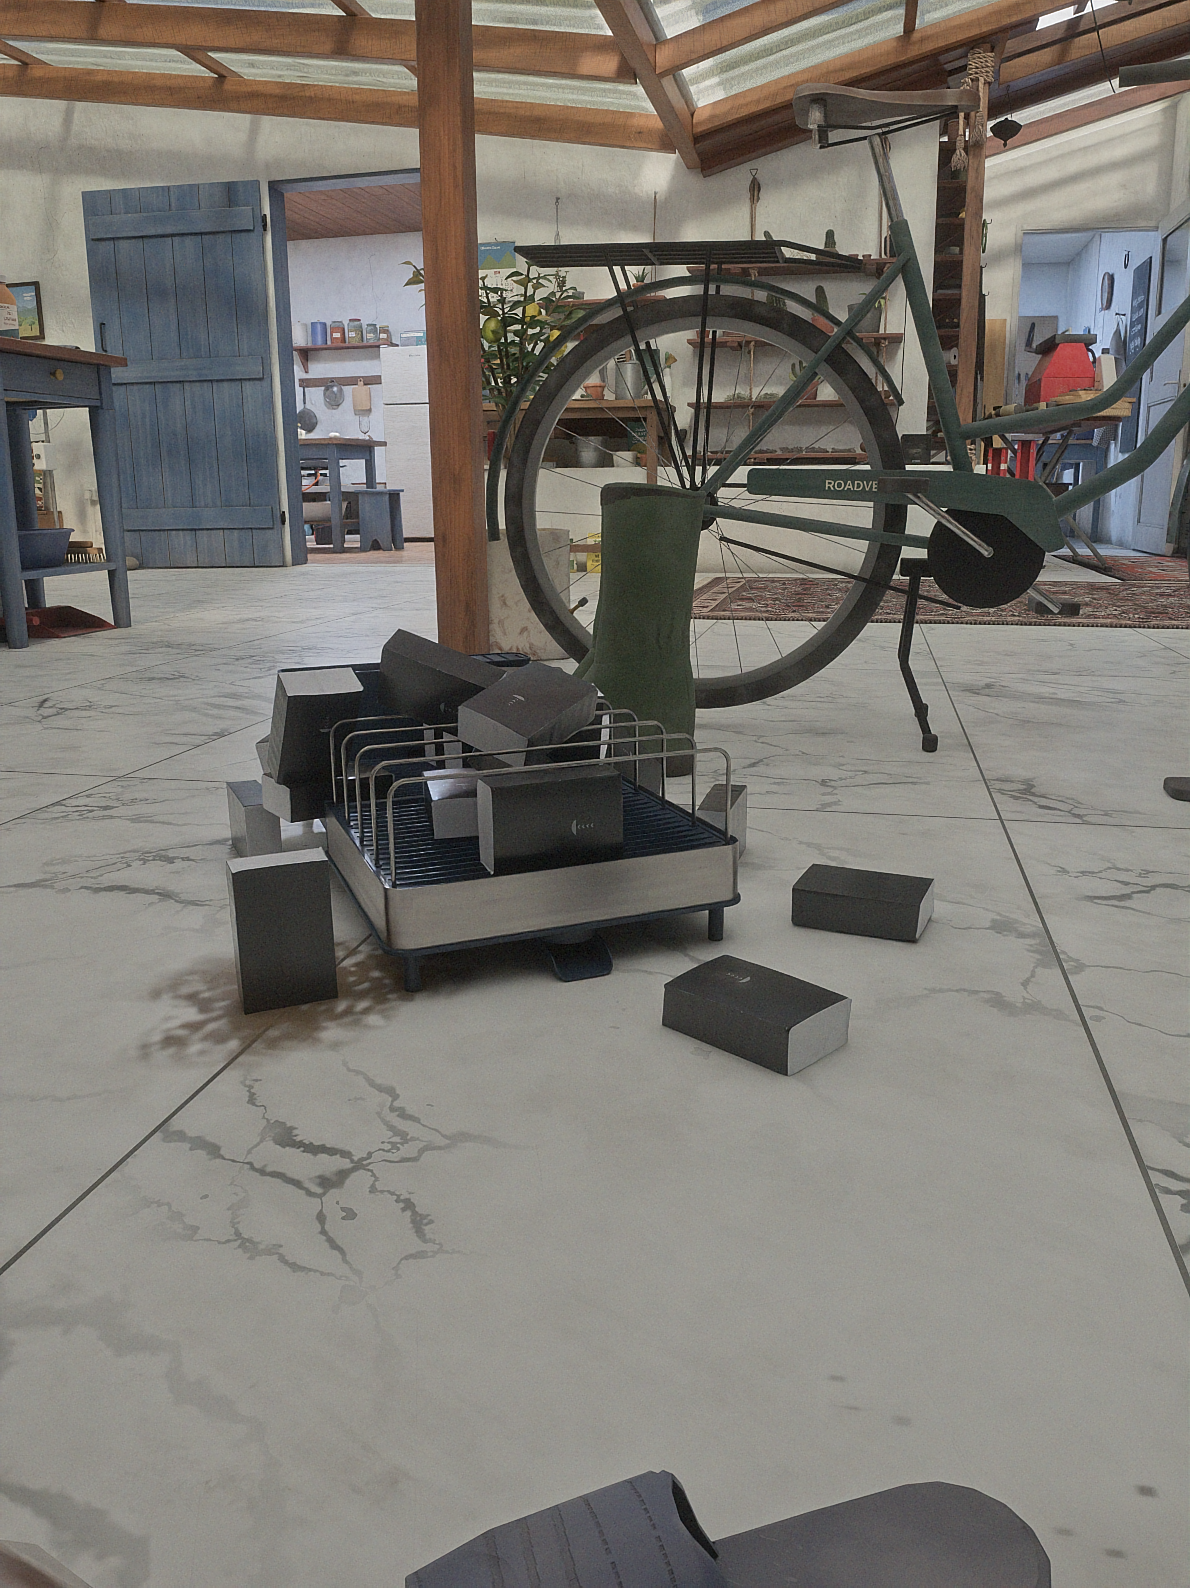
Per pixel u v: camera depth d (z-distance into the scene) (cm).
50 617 350.1
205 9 442.3
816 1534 40.3
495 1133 71.8
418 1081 78.3
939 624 339.9
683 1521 39.7
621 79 418.4
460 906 90.9
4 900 113.7
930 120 166.9
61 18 455.1
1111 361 537.3
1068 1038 83.3
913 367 545.7
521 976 95.3
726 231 548.1
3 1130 72.0
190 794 153.9
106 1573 41.6
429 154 223.9
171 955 99.9
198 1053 82.3
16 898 114.3
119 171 603.5
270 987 88.6
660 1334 54.3
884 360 526.2
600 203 557.1
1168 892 113.2
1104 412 507.5
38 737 191.7
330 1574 41.7
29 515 349.2
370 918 96.1
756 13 402.4
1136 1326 54.0
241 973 87.4
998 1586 38.0
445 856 98.8
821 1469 46.4
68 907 111.7
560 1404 50.0
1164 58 553.8
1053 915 107.5
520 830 93.6
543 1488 45.6
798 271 537.1
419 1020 87.4
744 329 177.8
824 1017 80.6
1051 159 711.6
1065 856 124.7
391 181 588.6
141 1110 74.5
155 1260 59.6
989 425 173.6
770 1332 54.3
